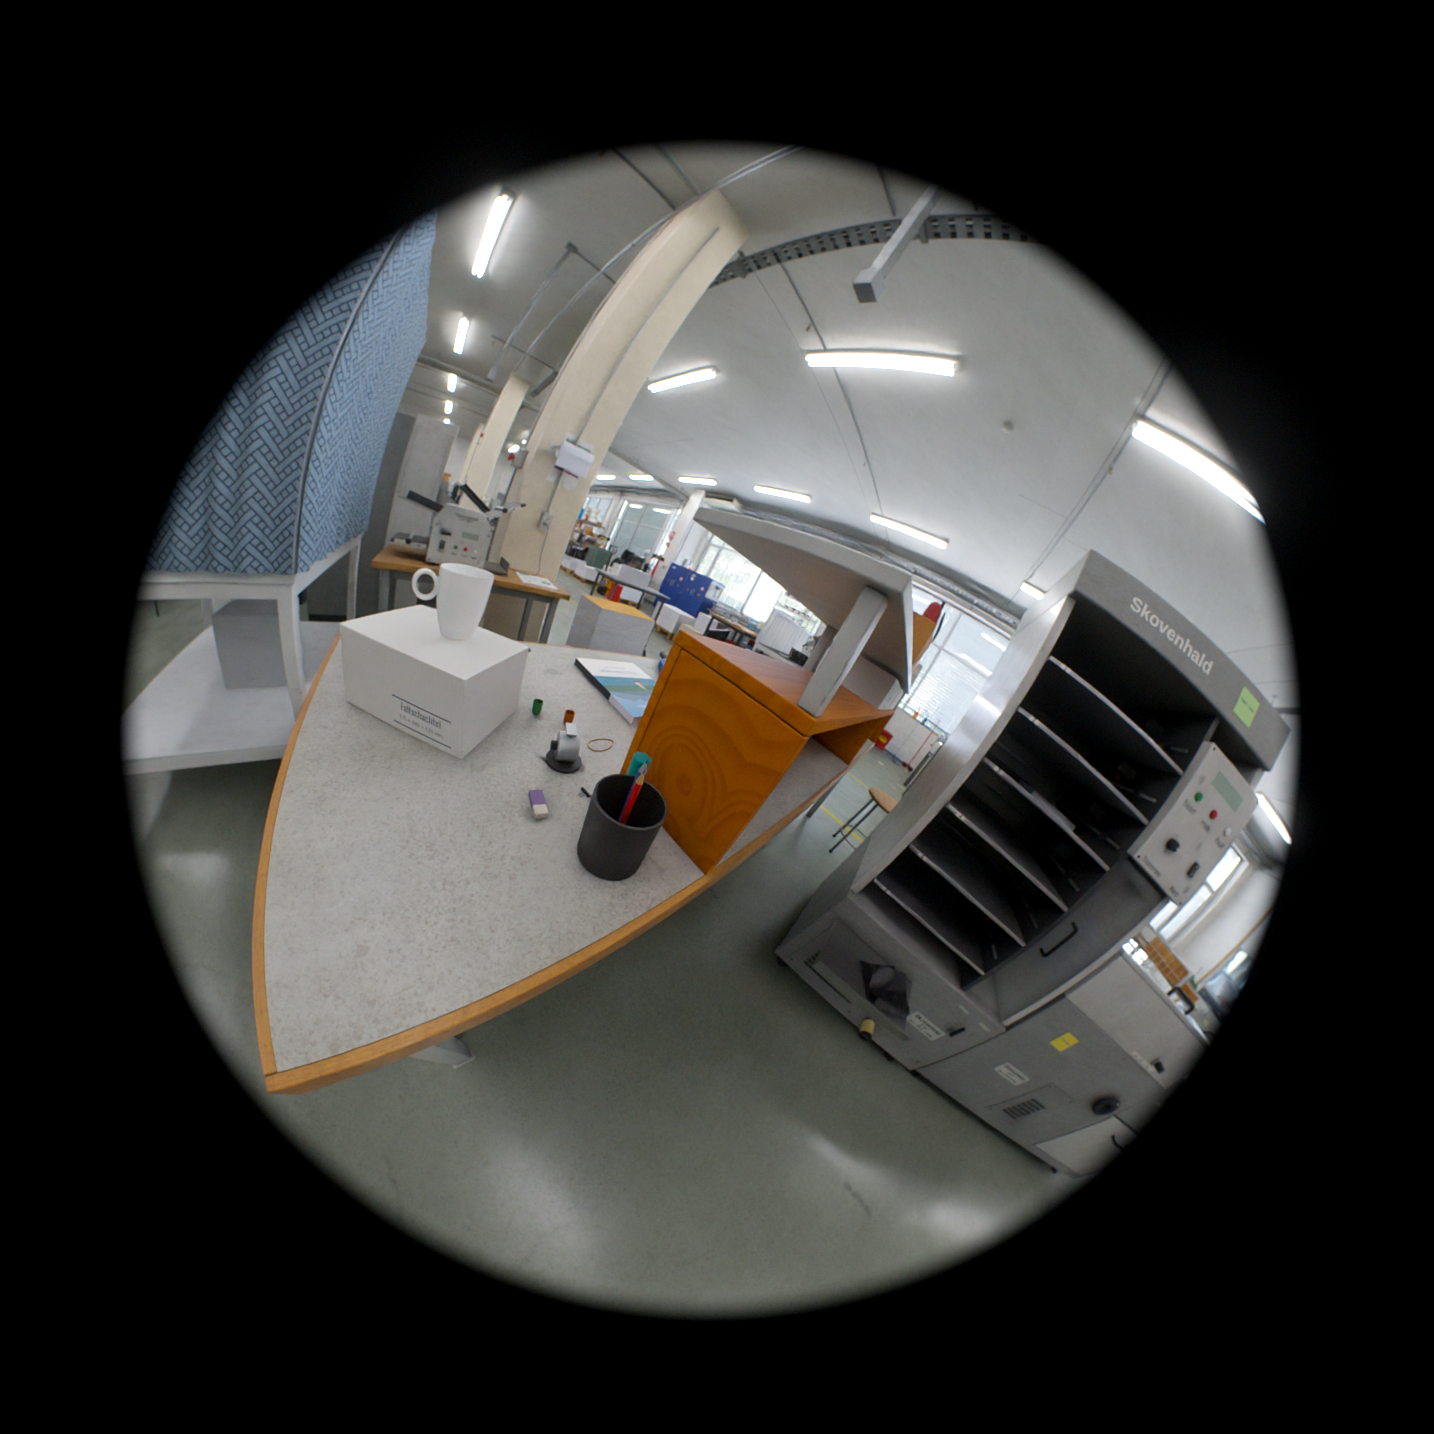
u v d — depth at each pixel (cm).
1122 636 35.7
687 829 40.2
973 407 133.3
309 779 17.7
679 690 39.4
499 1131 26.1
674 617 523.6
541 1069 43.2
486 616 166.5
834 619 62.3
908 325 94.1
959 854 83.6
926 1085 60.5
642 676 87.5
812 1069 64.8
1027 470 151.6
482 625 168.5
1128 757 44.2
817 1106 53.0
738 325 160.1
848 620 26.4
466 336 183.5
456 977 15.4
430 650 29.8
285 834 12.6
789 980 96.0
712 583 741.3
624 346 101.9
